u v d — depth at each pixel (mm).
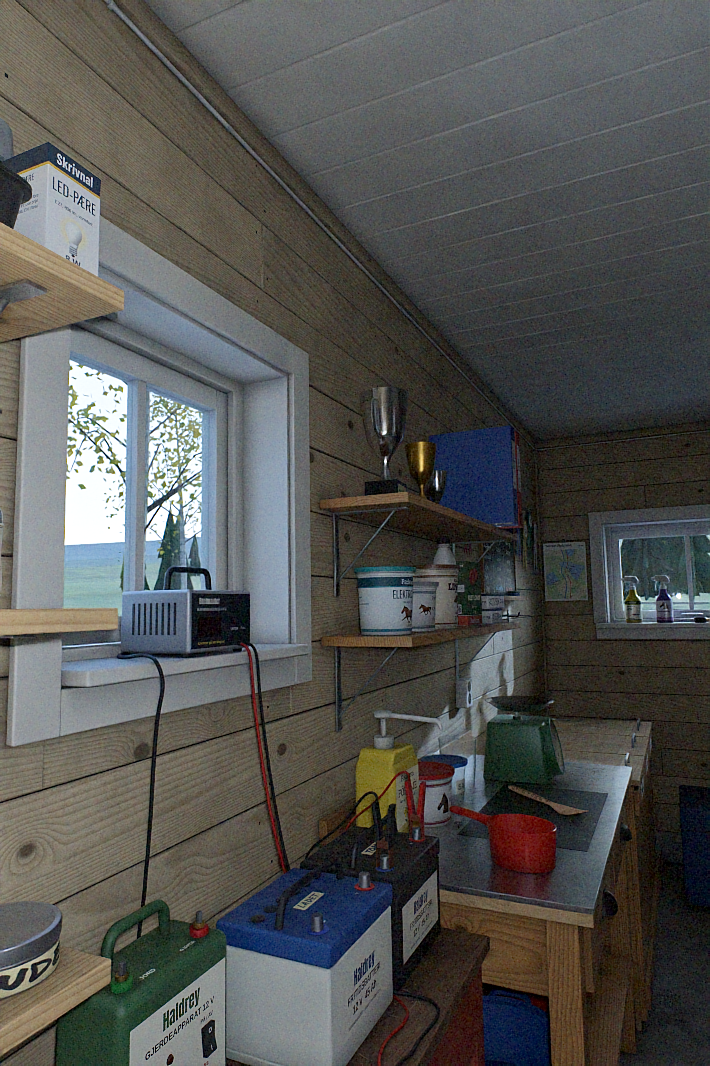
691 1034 2189
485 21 1139
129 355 1202
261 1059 883
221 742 1175
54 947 600
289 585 1403
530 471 3946
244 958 909
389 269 1975
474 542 2423
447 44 1184
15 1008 546
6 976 560
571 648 3928
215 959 838
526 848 1378
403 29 1152
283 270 1470
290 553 1412
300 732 1417
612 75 1261
